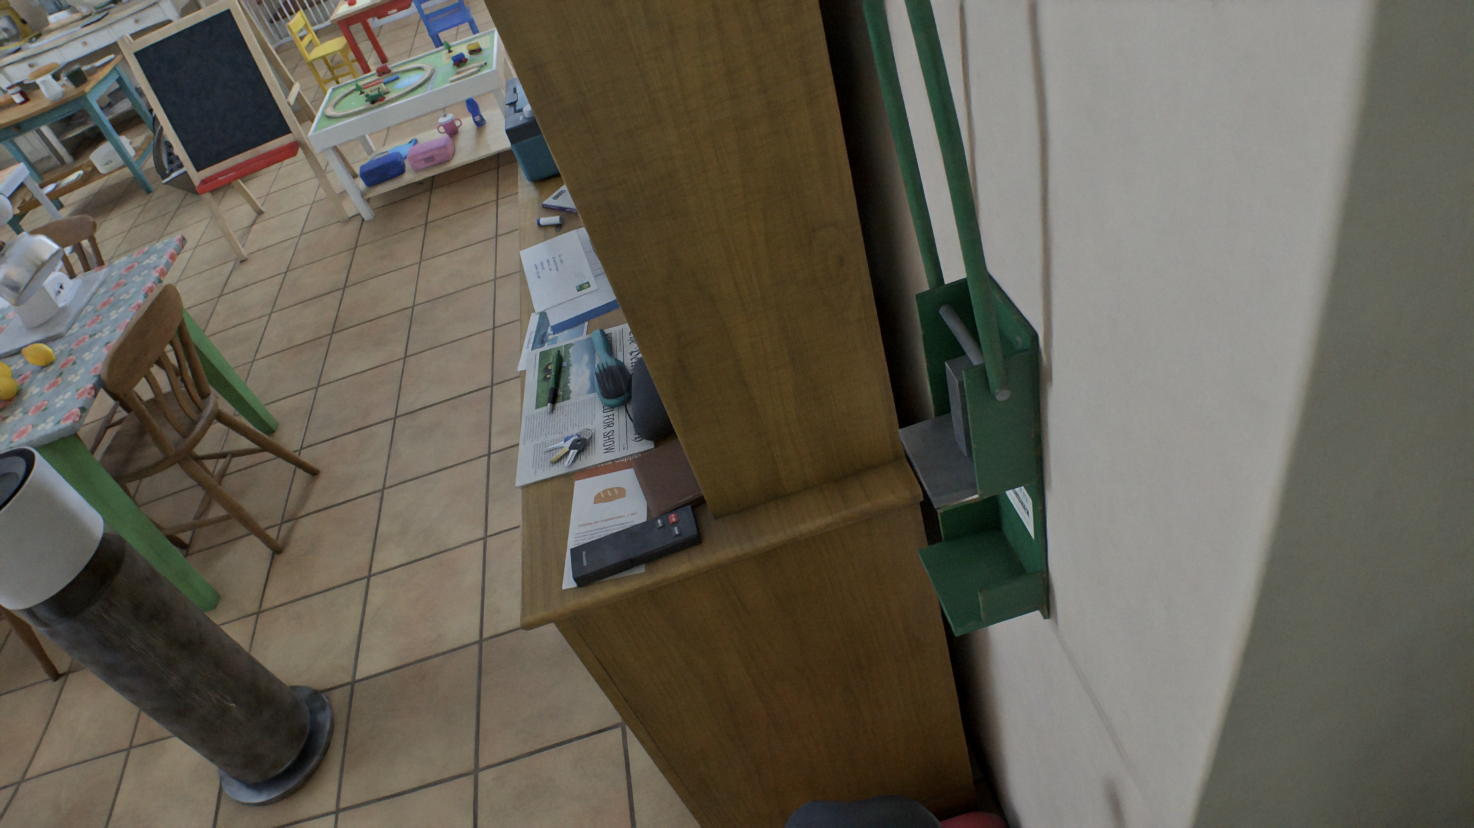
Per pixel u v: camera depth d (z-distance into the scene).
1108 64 0.361
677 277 0.800
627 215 0.751
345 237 4.153
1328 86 0.237
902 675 1.259
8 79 6.280
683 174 0.737
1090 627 0.659
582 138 0.702
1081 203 0.432
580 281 1.478
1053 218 0.472
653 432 1.118
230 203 4.915
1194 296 0.355
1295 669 0.448
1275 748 0.516
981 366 0.562
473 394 2.975
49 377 2.226
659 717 1.208
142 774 2.161
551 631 2.168
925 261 0.618
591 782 1.856
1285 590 0.391
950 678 1.289
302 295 3.836
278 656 2.343
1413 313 0.290
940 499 0.649
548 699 2.030
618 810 1.796
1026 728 1.077
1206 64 0.293
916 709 1.328
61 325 2.410
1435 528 0.388
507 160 4.311
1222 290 0.333
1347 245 0.264
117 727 2.299
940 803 1.541
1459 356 0.311
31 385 2.225
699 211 0.762
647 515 1.053
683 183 0.742
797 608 1.110
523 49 0.651
